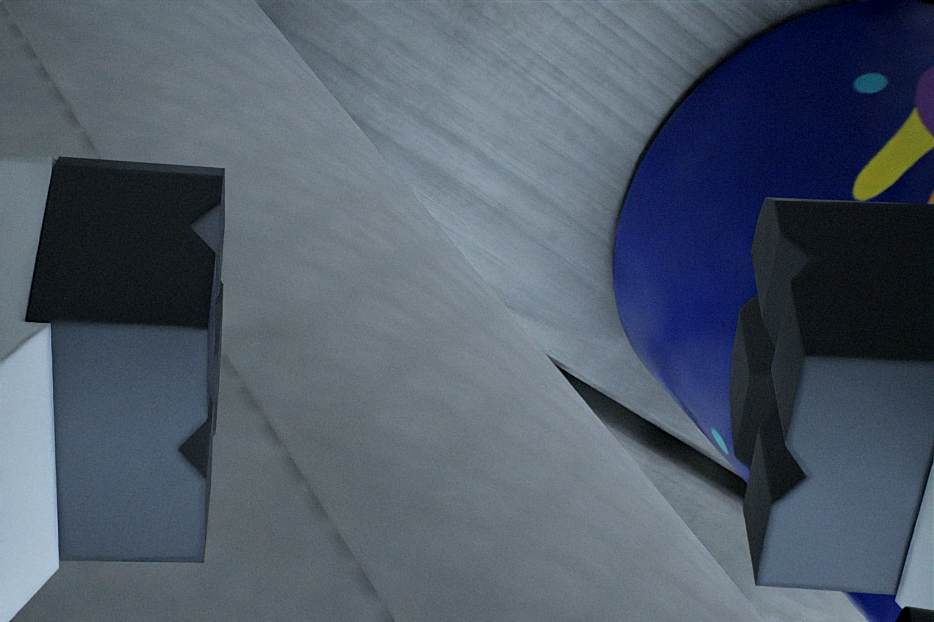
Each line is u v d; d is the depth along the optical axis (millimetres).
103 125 242
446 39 379
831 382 134
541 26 385
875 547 141
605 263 415
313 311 219
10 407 129
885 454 137
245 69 271
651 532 212
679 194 394
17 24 259
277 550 186
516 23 382
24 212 137
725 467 454
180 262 135
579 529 202
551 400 229
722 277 382
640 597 195
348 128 280
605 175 405
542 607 187
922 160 365
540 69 389
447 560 189
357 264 233
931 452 137
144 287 133
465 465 203
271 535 188
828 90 384
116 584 183
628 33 392
